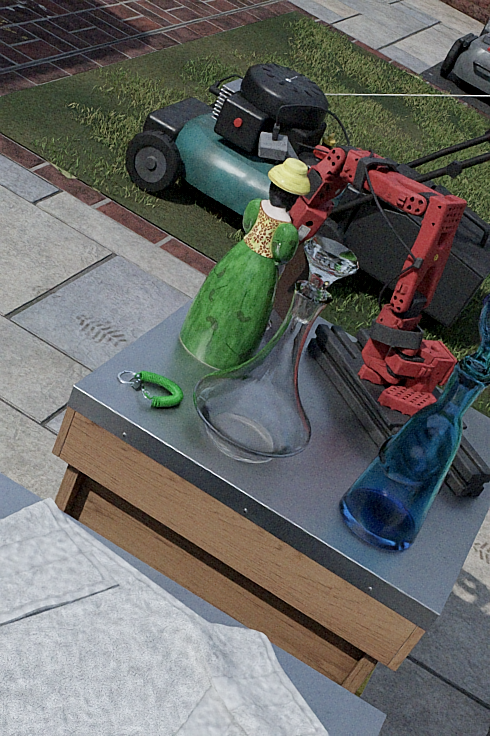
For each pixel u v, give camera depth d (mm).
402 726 2041
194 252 3140
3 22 3897
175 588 1087
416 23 6282
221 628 1043
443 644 2261
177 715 963
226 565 1355
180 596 1082
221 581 1372
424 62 5708
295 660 1076
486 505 1400
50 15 4126
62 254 2851
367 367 1411
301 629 1356
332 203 1424
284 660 1070
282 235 1289
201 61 4381
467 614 2366
